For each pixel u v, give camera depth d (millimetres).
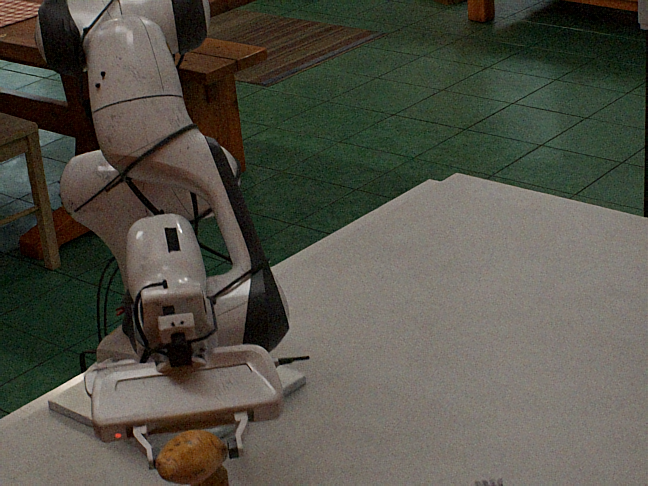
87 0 1778
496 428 2091
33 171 4217
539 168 4834
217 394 1525
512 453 2028
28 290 4230
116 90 1685
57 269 4350
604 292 2455
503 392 2182
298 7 6814
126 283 2117
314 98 5614
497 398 2167
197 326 1566
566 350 2284
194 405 1515
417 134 5190
